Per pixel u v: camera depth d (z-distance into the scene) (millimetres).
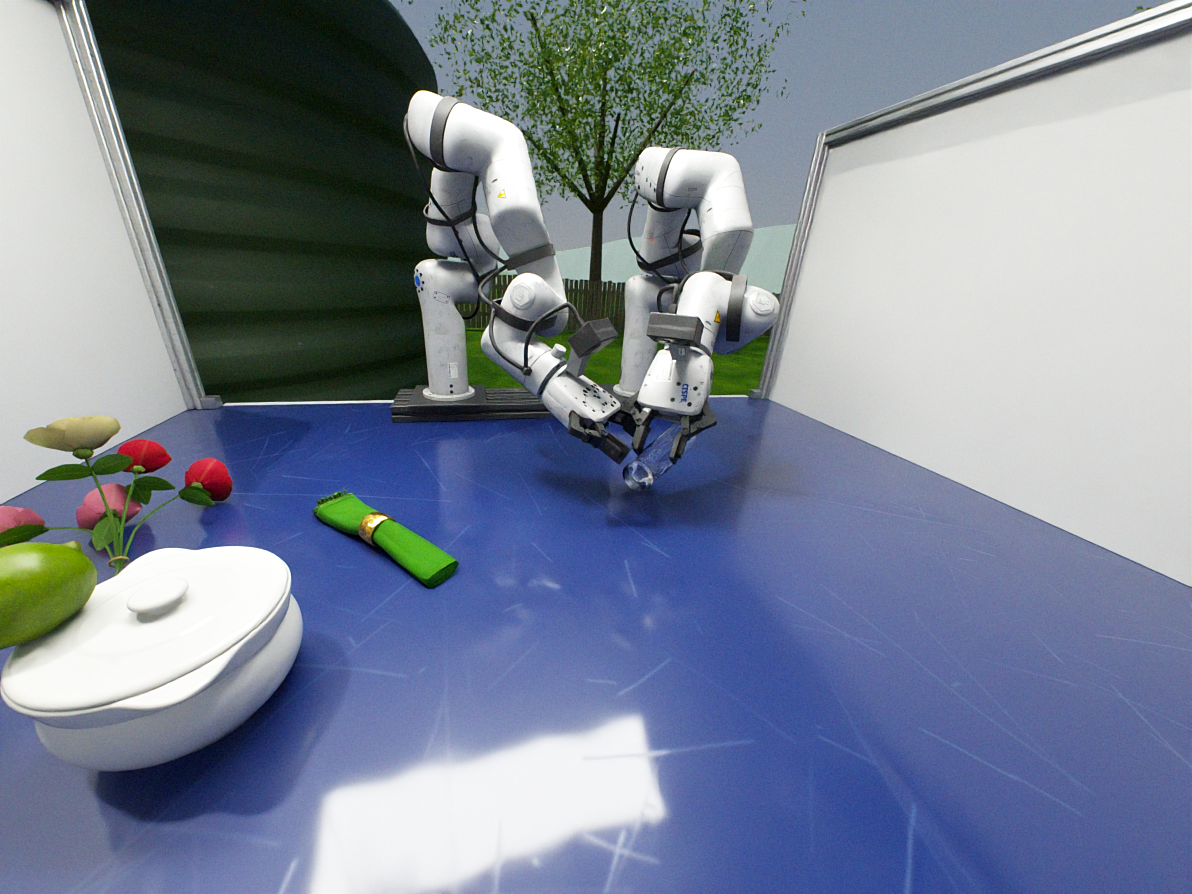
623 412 644
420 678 356
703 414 599
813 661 399
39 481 593
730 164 651
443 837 256
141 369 793
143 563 333
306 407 983
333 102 1535
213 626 276
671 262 923
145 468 505
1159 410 565
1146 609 497
